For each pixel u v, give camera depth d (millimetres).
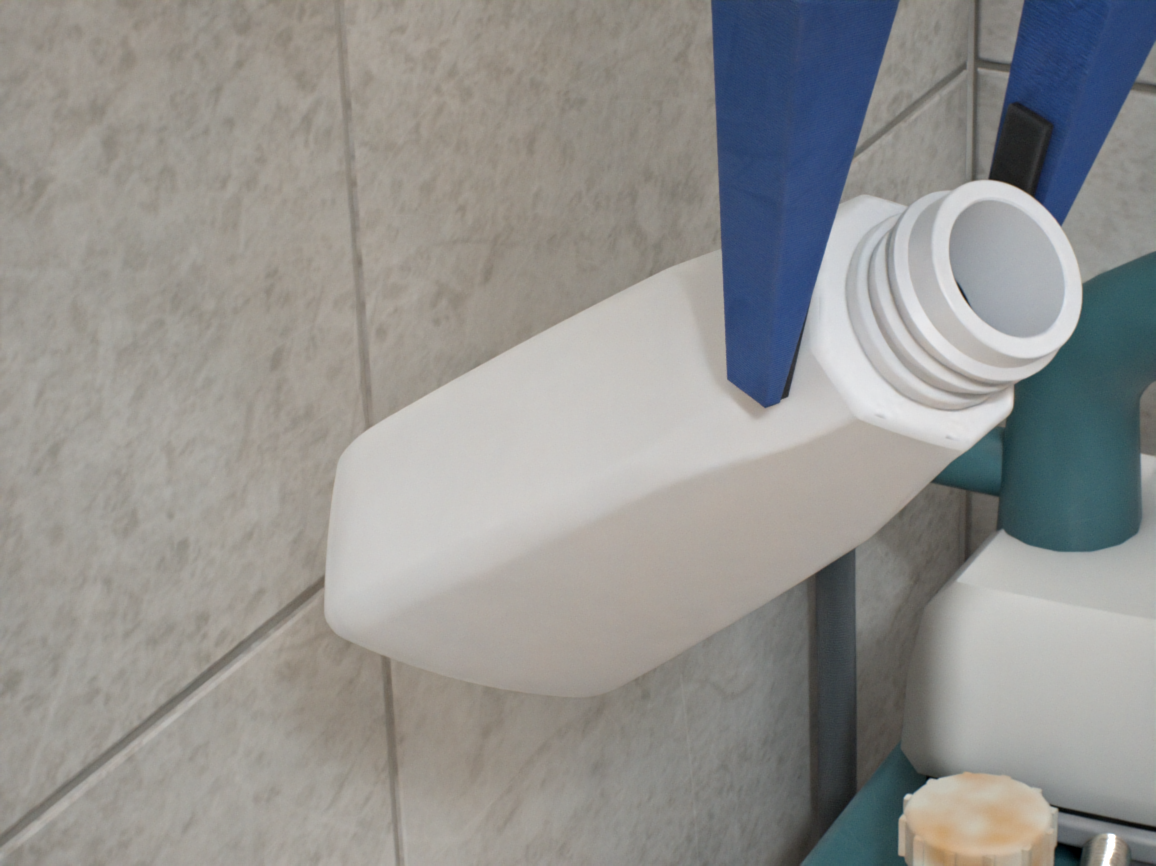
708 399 448
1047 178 449
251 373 637
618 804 825
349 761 700
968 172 961
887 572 960
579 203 745
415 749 725
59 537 591
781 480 452
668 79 773
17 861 598
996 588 796
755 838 909
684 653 843
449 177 691
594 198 751
